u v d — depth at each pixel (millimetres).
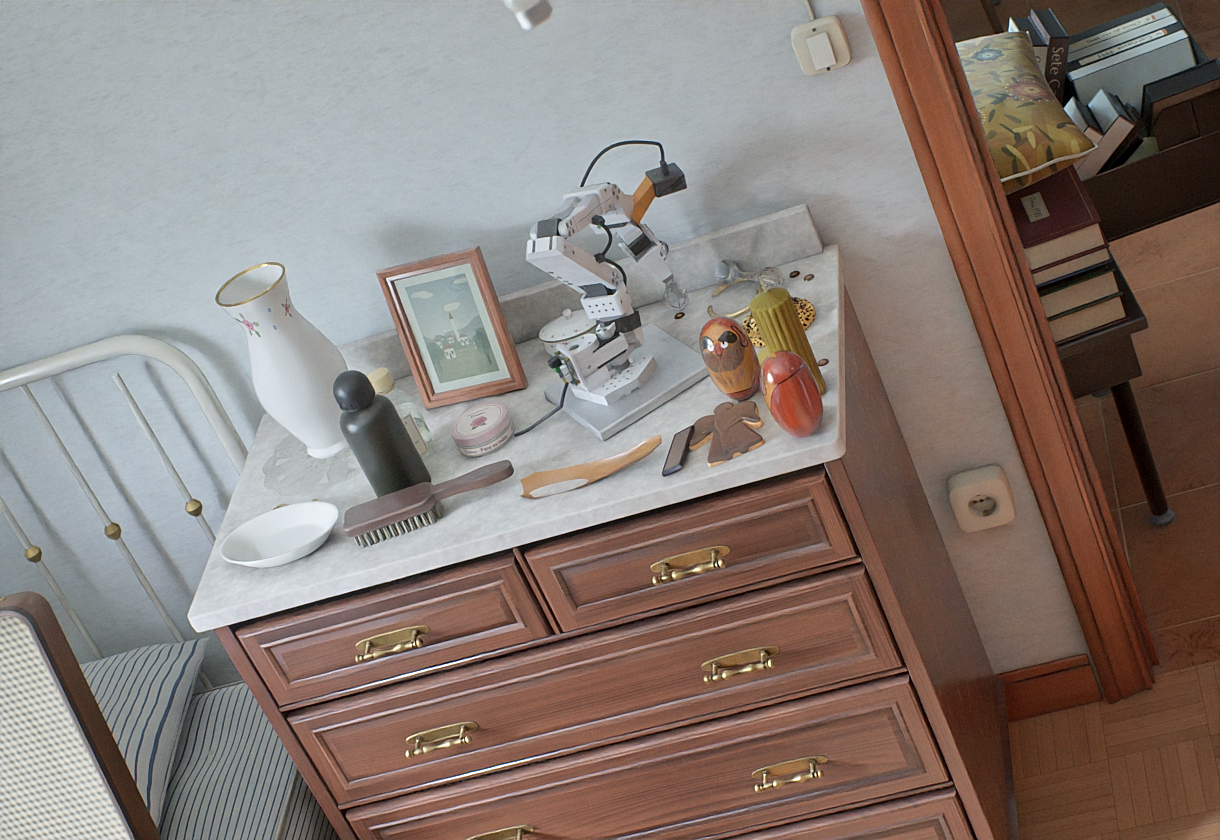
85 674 3374
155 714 3253
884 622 2796
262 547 2909
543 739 2939
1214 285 4223
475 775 2991
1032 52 3612
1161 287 4286
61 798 2954
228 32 2932
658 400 2831
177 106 2997
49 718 2907
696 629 2820
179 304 3169
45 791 2954
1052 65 3717
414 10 2894
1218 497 3712
